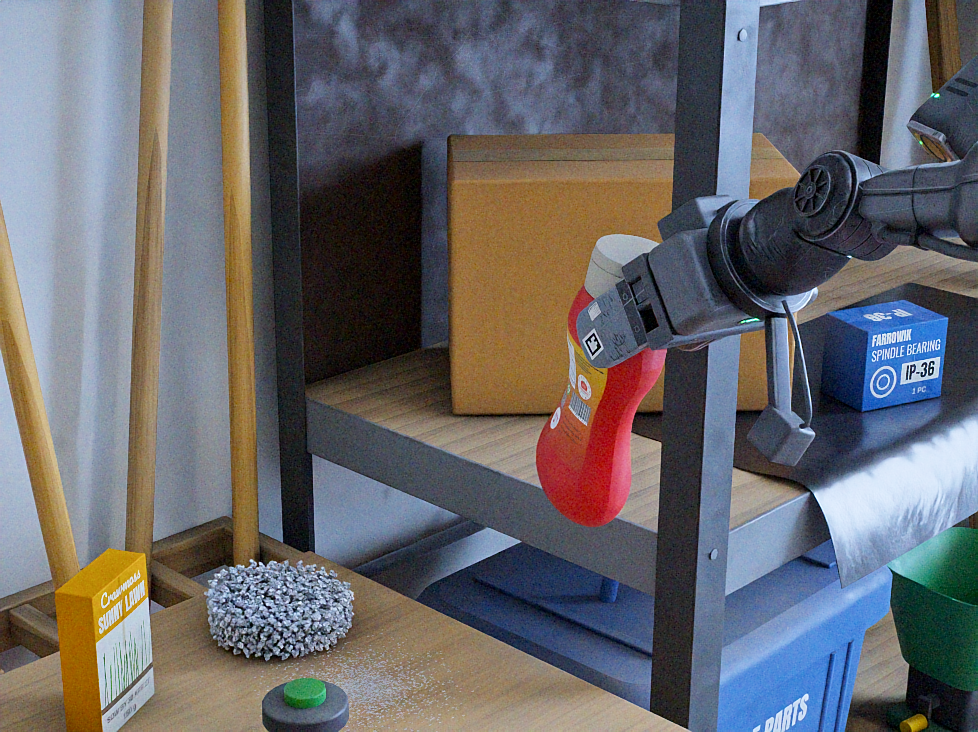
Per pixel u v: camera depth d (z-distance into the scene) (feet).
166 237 4.938
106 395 4.918
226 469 5.313
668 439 4.111
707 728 4.360
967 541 6.204
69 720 3.986
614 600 5.202
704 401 4.004
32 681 4.245
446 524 6.120
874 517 4.573
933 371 5.075
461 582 5.313
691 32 3.779
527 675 4.291
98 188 4.732
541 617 5.103
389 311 5.377
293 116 4.804
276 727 3.449
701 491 4.080
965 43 7.945
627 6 5.848
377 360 5.390
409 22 5.146
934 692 5.998
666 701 4.324
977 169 2.651
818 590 5.278
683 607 4.207
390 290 5.358
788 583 5.321
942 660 5.858
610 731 4.048
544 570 5.395
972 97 3.502
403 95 5.199
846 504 4.509
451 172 4.827
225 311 5.160
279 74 4.803
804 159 6.850
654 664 4.323
